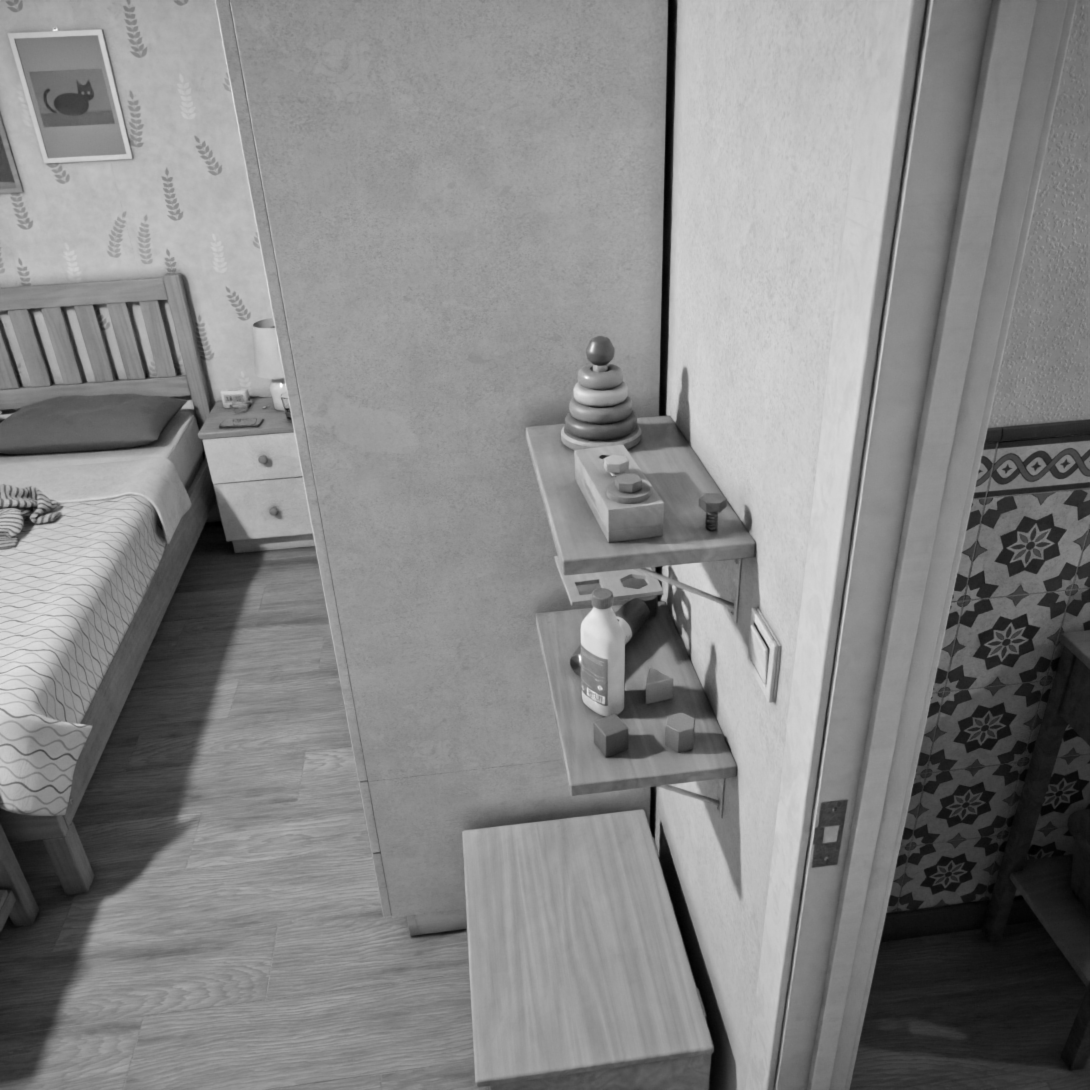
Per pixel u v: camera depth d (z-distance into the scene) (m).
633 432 1.387
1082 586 1.608
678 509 1.196
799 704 0.983
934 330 0.744
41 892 2.216
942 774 1.792
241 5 1.177
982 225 0.695
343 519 1.541
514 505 1.568
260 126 1.246
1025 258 1.308
